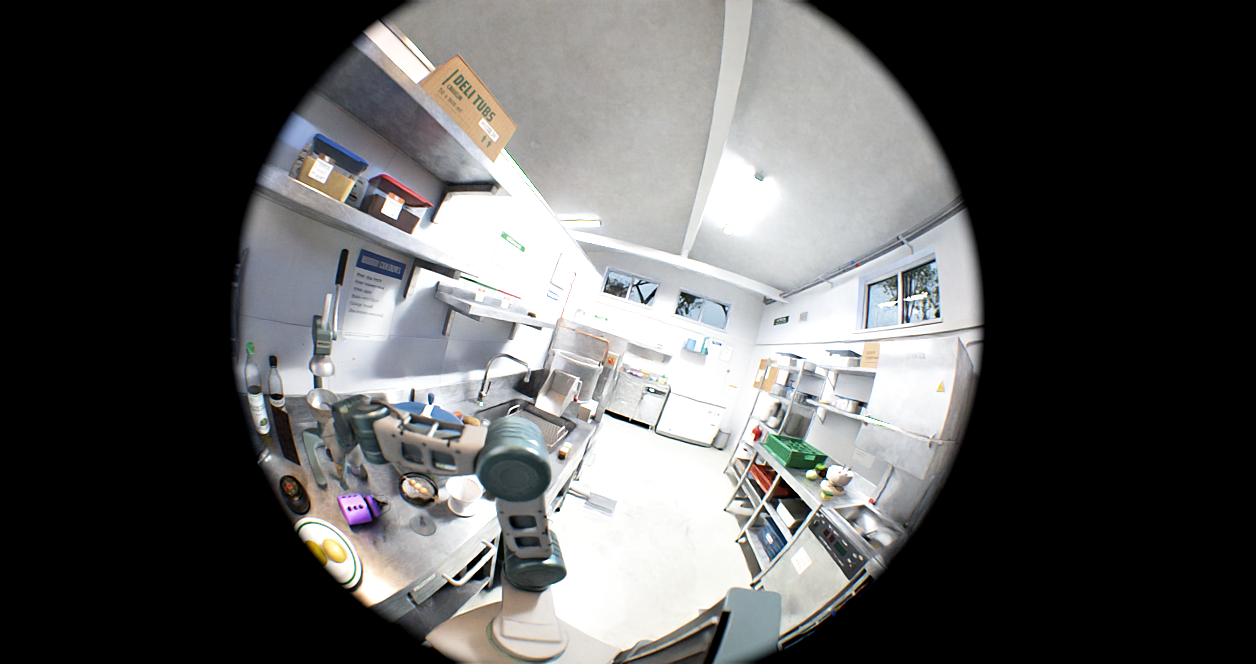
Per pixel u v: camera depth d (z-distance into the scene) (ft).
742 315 14.868
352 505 0.561
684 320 15.597
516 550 0.776
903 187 1.724
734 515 5.595
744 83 3.005
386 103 0.700
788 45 1.245
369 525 0.608
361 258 1.531
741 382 14.367
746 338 14.649
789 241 7.551
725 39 1.729
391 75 0.451
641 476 7.742
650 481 7.490
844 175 3.283
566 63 3.392
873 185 2.651
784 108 2.973
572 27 2.271
